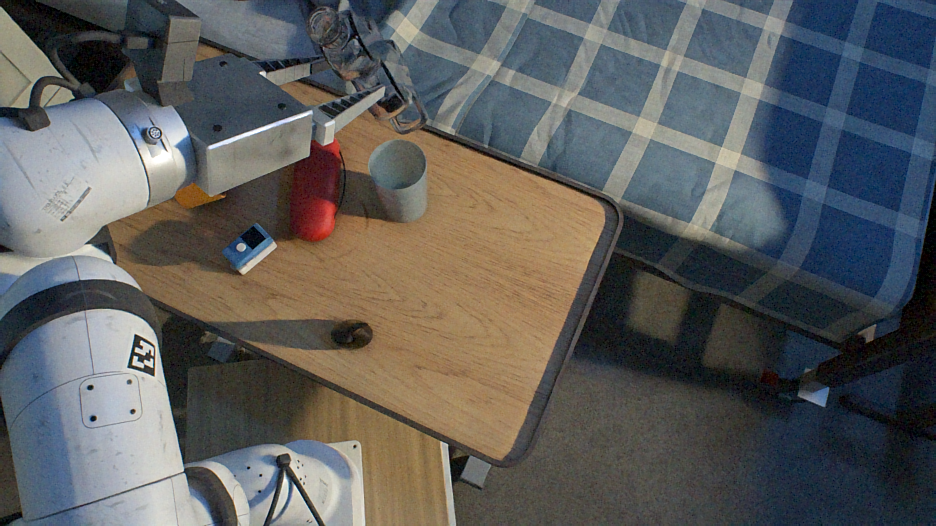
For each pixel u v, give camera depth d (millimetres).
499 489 1439
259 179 894
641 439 1482
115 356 345
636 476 1451
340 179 895
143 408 350
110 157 381
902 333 1065
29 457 325
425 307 824
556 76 1163
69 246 407
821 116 1133
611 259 1654
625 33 1201
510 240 861
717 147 1107
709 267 1142
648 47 1189
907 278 1006
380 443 880
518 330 813
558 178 891
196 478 420
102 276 355
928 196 1070
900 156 1100
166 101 412
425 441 881
